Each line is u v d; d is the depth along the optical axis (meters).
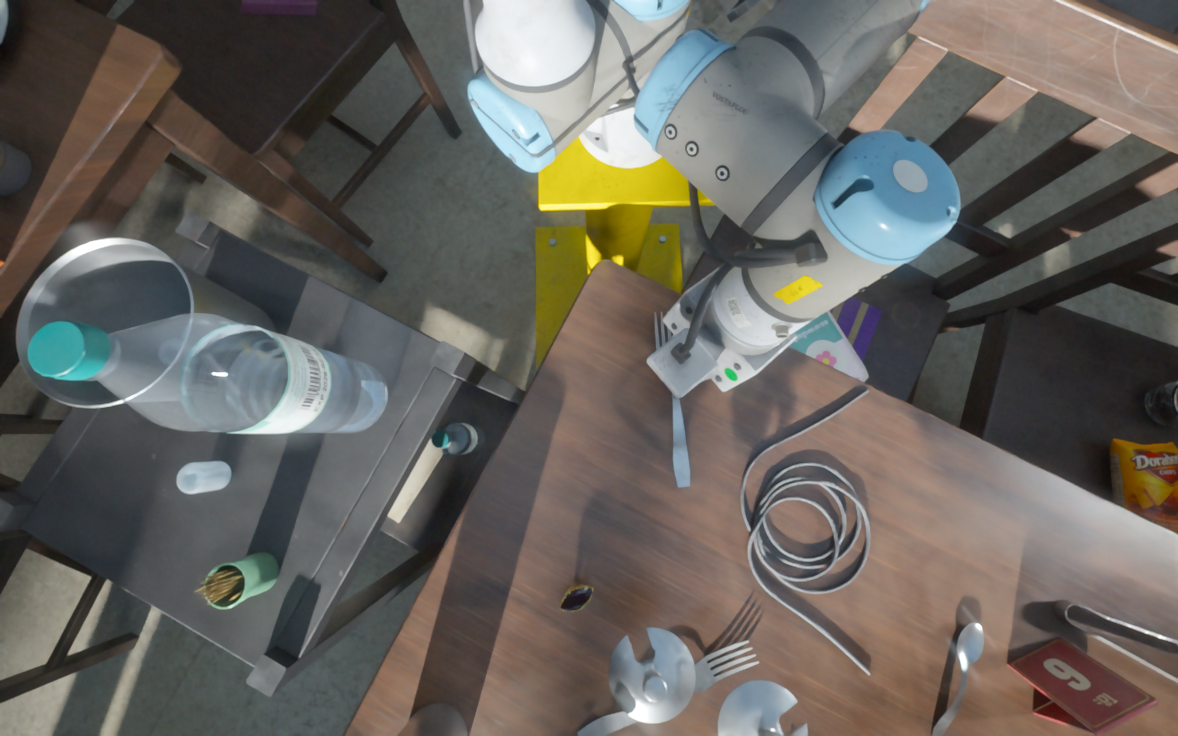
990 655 0.460
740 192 0.246
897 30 0.263
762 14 1.445
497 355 1.272
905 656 0.460
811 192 0.230
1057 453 0.785
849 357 0.735
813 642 0.462
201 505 0.553
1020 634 0.463
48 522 0.550
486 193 1.350
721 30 1.436
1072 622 0.464
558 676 0.457
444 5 1.454
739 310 0.309
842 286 0.248
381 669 0.459
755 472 0.489
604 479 0.488
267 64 0.910
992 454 0.491
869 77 1.408
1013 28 0.476
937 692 0.454
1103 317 1.284
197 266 0.603
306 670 1.144
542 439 0.495
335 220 1.153
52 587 1.177
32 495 0.555
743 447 0.493
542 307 1.281
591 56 0.359
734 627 0.464
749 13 1.446
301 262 1.317
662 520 0.481
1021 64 0.498
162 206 1.346
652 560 0.475
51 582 1.179
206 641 1.156
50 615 1.167
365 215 1.340
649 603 0.468
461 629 0.465
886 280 0.835
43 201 0.541
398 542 1.193
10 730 1.125
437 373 0.578
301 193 1.021
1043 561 0.474
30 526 0.549
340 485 0.556
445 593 0.470
